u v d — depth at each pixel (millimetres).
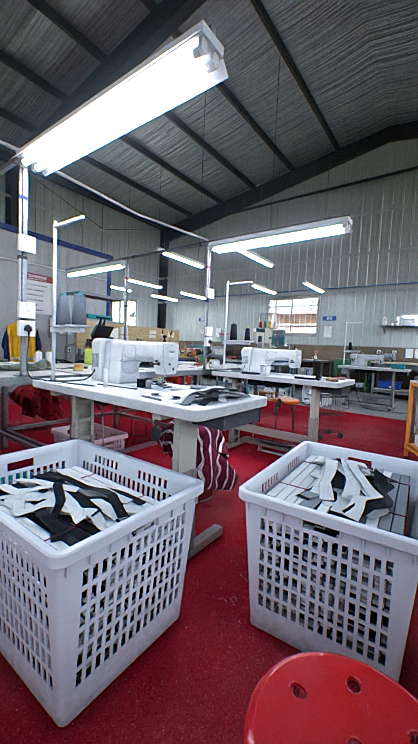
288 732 450
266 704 485
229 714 885
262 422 4506
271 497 1081
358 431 4237
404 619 904
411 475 1516
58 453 1537
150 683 956
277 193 9590
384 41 5766
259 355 3186
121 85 1224
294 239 2680
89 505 1090
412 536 1347
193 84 1185
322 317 8915
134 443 3276
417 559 873
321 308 8924
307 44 5772
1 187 8007
